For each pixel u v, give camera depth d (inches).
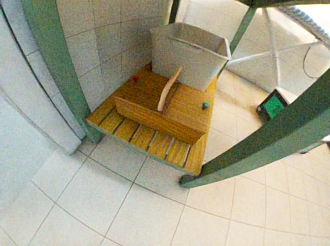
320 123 3.52
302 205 20.04
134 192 18.20
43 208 12.97
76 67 13.88
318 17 22.32
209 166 12.73
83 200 15.59
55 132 14.17
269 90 53.36
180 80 23.17
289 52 36.98
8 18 4.61
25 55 7.35
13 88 7.21
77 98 12.78
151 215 16.51
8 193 11.98
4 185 12.35
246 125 33.50
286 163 27.67
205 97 16.79
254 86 53.03
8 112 20.14
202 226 16.44
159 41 18.26
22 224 10.39
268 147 5.97
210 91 24.66
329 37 17.48
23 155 16.43
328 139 21.31
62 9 8.15
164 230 15.41
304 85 41.94
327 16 20.10
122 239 13.57
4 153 15.19
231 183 21.92
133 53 25.72
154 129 16.08
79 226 13.19
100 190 17.18
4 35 4.80
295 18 23.38
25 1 4.12
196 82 22.00
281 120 5.58
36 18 5.06
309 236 14.93
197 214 17.60
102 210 15.46
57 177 16.42
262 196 20.87
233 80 50.29
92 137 19.51
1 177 12.79
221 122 31.89
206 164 13.79
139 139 14.99
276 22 32.13
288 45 35.41
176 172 21.63
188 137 14.71
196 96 16.47
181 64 20.27
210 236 15.51
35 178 15.08
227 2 35.16
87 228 13.34
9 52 5.73
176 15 28.37
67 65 9.57
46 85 10.88
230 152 9.90
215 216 17.67
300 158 30.16
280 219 17.81
